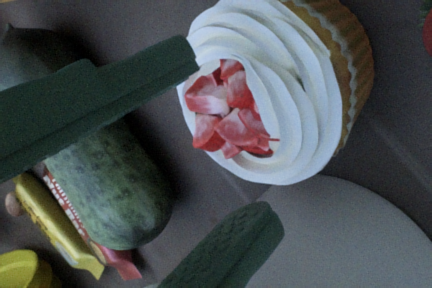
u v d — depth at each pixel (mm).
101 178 255
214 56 155
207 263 118
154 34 237
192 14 214
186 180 278
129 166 260
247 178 169
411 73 162
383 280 167
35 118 90
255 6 148
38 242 511
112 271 414
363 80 160
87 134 100
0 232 591
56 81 96
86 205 260
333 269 164
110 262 354
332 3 161
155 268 357
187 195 284
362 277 164
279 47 141
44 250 510
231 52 148
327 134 149
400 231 182
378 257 172
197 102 162
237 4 153
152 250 347
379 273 168
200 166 263
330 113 145
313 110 140
